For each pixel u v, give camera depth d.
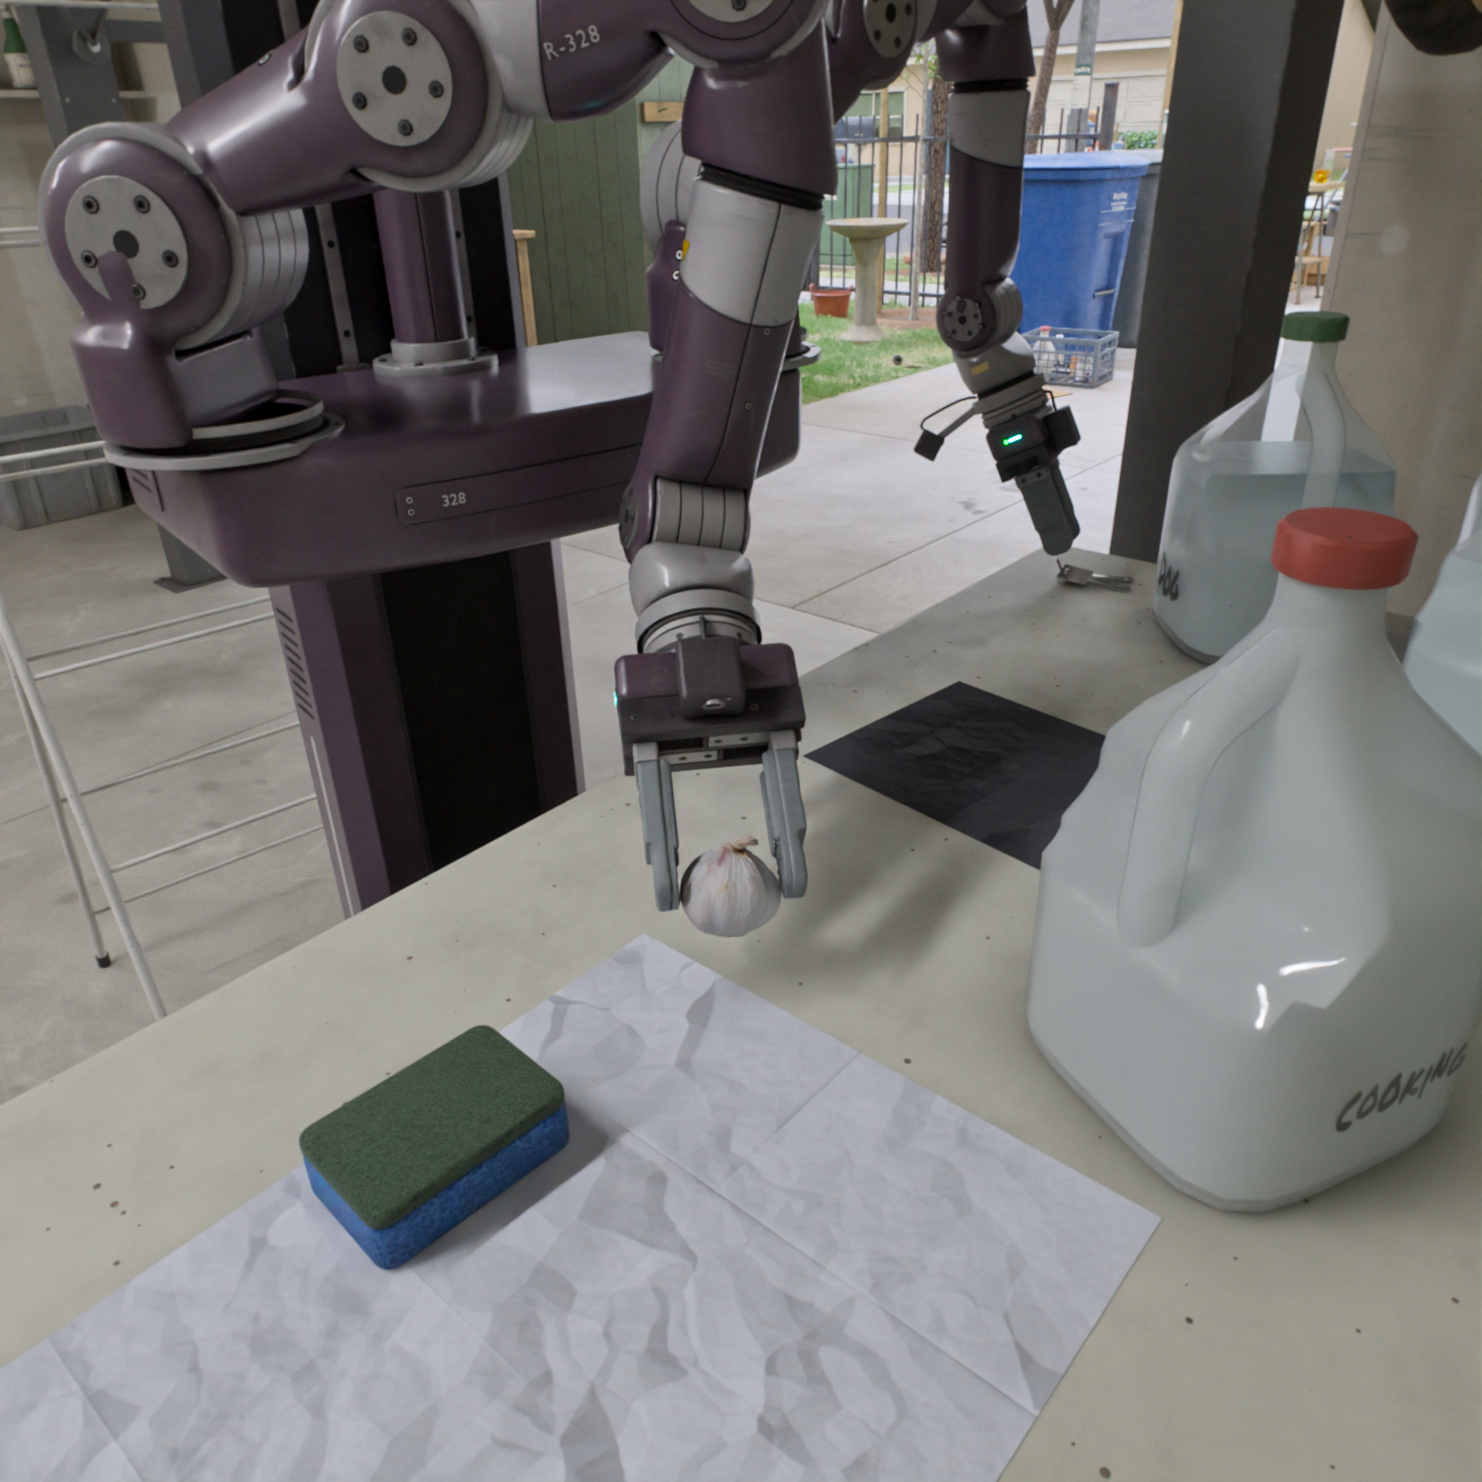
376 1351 0.417
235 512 0.623
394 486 0.646
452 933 0.637
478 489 0.670
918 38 0.852
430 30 0.514
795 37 0.519
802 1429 0.388
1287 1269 0.438
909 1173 0.482
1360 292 1.815
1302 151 1.201
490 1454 0.383
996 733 0.833
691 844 0.712
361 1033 0.567
